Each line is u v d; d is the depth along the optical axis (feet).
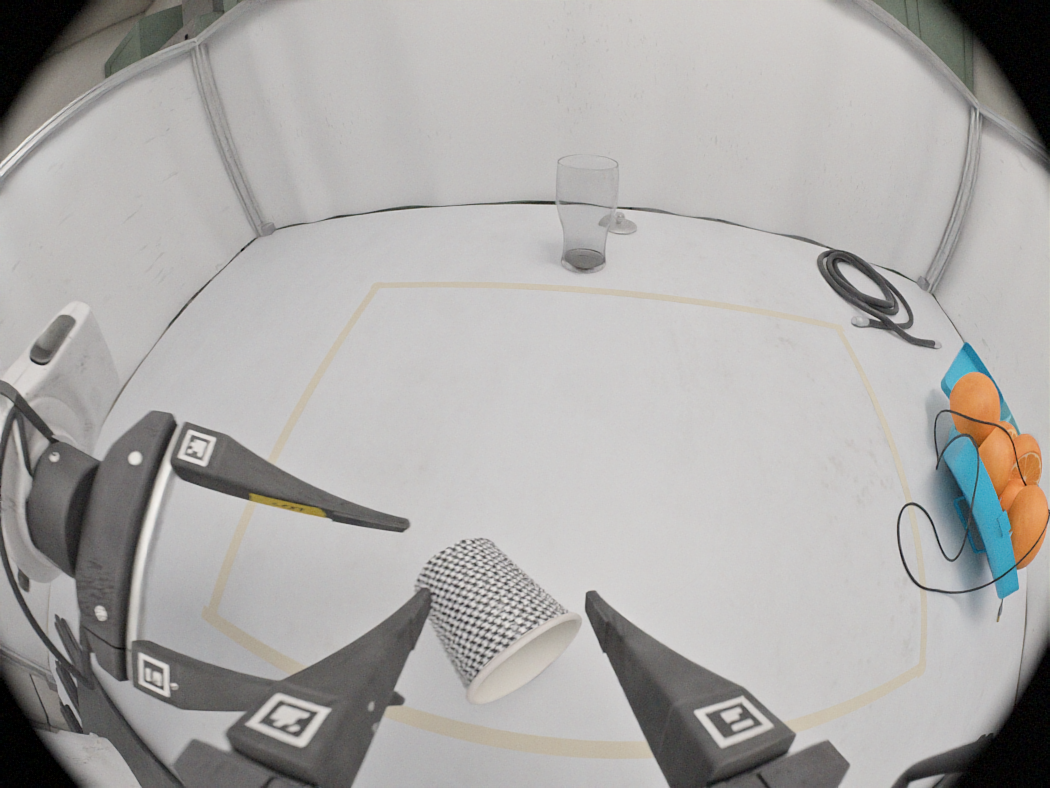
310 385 1.267
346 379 1.271
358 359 1.334
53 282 0.705
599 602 0.408
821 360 1.176
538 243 1.790
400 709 0.612
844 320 1.330
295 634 0.715
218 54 1.132
